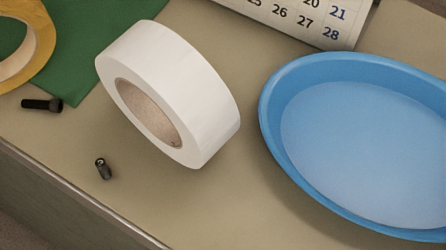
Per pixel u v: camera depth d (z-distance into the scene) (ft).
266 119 1.462
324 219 1.423
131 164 1.491
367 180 1.458
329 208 1.351
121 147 1.513
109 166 1.489
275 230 1.411
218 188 1.461
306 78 1.561
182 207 1.438
